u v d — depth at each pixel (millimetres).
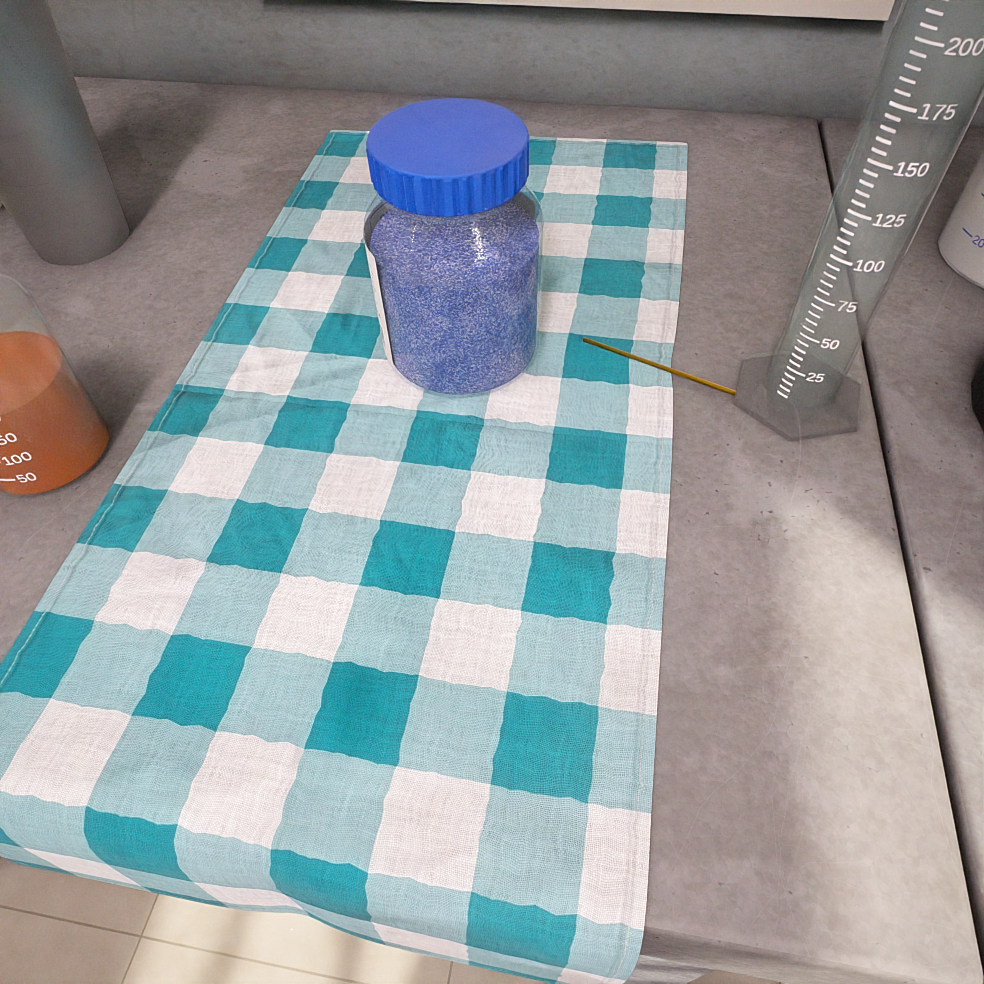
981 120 622
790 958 263
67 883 1098
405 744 309
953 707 314
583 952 273
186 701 323
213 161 614
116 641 341
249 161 613
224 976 1021
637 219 545
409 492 391
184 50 692
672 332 466
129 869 314
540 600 350
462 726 313
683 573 358
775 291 491
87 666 334
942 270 501
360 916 296
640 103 660
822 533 370
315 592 355
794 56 609
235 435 420
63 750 308
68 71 460
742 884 274
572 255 519
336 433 419
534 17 620
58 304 500
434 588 355
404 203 346
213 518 384
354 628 342
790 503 382
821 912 268
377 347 464
